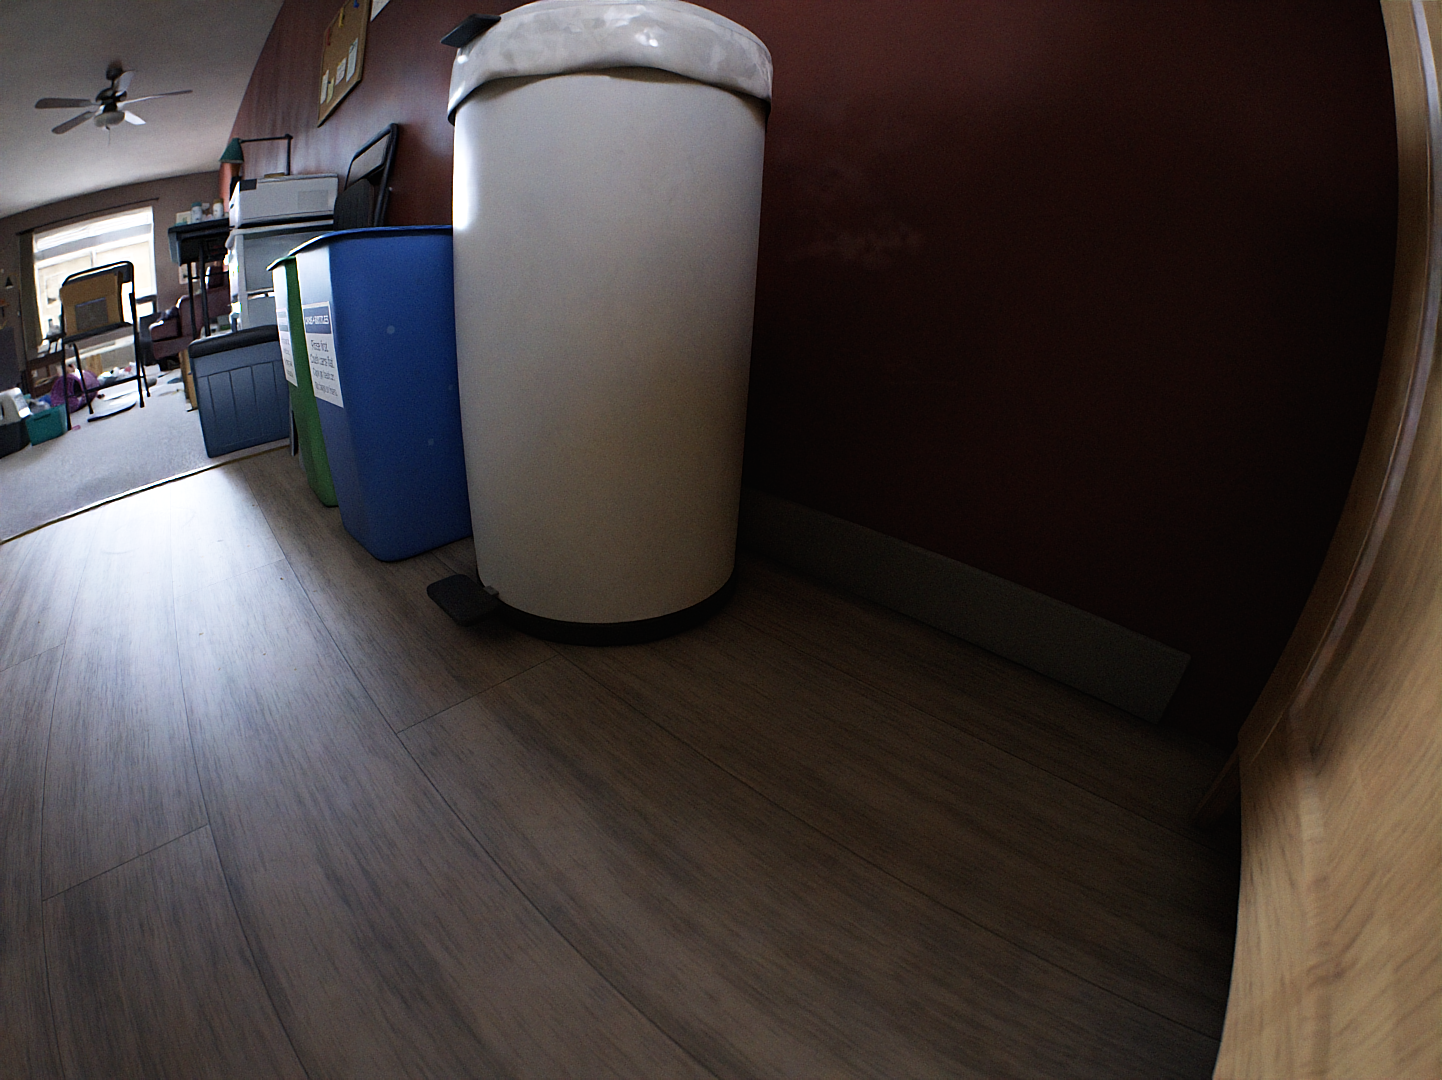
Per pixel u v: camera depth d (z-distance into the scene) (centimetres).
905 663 57.3
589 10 31.2
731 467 58.3
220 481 99.1
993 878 34.1
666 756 44.9
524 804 39.4
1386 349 16.5
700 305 46.5
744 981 28.4
